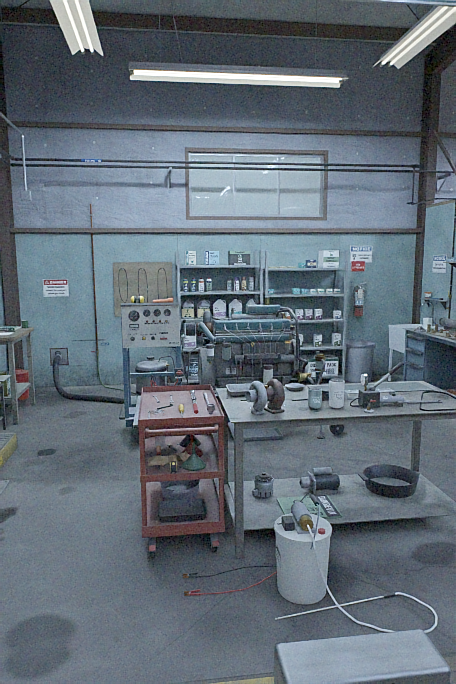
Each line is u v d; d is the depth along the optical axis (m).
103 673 2.253
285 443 5.094
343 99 7.401
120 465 4.569
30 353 6.418
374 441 5.133
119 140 7.098
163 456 3.217
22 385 6.326
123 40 6.913
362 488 3.662
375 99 7.456
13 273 7.169
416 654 0.746
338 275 7.781
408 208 7.765
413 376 6.660
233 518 3.258
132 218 7.283
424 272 7.638
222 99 7.195
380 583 2.869
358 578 2.916
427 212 7.508
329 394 3.204
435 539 3.319
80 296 7.342
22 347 7.339
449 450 4.875
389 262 7.853
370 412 3.078
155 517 3.225
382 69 7.411
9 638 2.468
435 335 6.164
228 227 7.464
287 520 2.736
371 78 7.407
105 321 7.441
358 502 3.450
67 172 7.071
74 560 3.112
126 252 7.331
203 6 6.442
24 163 6.547
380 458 4.689
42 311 7.307
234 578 2.924
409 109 7.552
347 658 0.740
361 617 2.596
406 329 6.733
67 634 2.492
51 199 7.102
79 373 7.506
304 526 2.671
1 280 6.996
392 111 7.523
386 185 7.678
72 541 3.325
